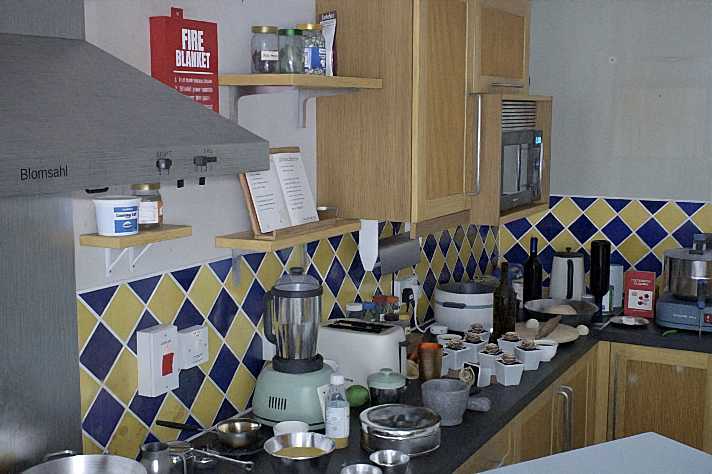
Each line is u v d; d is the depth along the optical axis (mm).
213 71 2196
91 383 1961
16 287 1763
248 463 2077
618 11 3836
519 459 2670
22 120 1225
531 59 4033
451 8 2727
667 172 3823
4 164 1127
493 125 2898
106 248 1977
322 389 2297
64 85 1383
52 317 1848
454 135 2811
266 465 2114
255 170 1599
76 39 1557
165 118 1478
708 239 3476
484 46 2987
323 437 2109
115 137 1328
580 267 3754
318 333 2348
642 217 3886
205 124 1544
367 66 2614
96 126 1325
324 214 2585
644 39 3801
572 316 3399
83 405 1945
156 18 2044
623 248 3939
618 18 3840
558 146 4024
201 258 2279
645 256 3900
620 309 3757
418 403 2558
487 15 2989
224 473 2068
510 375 2709
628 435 3424
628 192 3908
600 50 3890
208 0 2235
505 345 2980
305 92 2594
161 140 1401
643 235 3892
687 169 3785
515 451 2631
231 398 2418
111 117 1376
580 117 3964
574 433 3237
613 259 3964
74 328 1903
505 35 3155
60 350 1873
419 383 2743
